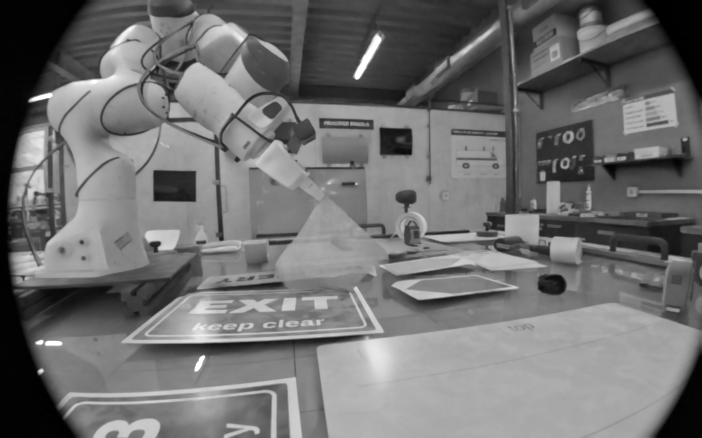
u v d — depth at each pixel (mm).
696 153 1897
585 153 2928
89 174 526
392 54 5551
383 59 5785
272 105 514
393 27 4673
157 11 657
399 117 3462
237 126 501
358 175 2979
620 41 2106
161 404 237
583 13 2444
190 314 432
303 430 231
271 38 4781
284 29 4558
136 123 564
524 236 1067
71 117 509
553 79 3040
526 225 1063
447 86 5553
